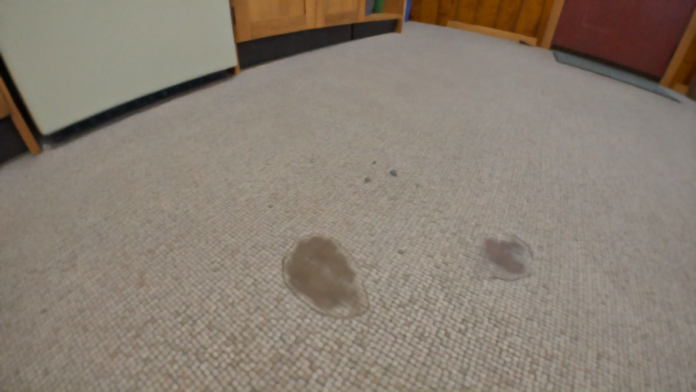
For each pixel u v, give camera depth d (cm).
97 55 48.5
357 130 57.3
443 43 155.5
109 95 54.0
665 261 31.9
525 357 23.2
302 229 35.4
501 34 214.2
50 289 25.2
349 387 21.4
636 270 30.8
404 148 52.4
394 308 27.4
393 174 44.6
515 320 26.2
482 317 26.6
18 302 23.2
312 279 29.6
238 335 24.3
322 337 24.8
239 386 20.8
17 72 37.1
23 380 17.6
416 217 37.9
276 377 21.7
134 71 56.7
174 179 42.3
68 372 19.2
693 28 131.2
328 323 25.9
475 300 28.2
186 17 61.6
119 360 21.0
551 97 88.6
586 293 28.4
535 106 78.5
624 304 27.0
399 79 87.8
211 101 68.5
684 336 23.0
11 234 30.5
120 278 27.6
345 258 32.1
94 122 56.4
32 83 40.0
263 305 27.0
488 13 211.8
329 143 52.6
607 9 160.8
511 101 79.7
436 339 24.9
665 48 149.5
